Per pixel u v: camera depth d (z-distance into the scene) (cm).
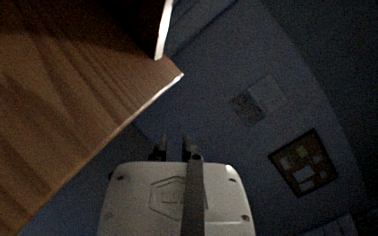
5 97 6.4
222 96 166.3
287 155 170.7
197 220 10.0
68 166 7.2
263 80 150.5
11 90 6.7
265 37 136.3
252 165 187.0
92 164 142.4
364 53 114.6
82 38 12.3
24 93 7.2
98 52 12.9
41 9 10.6
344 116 140.6
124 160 168.1
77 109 9.0
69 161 7.3
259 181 192.9
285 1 119.7
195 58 158.5
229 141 182.7
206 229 10.1
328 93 137.4
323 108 144.7
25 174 5.7
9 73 7.0
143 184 13.3
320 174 168.7
